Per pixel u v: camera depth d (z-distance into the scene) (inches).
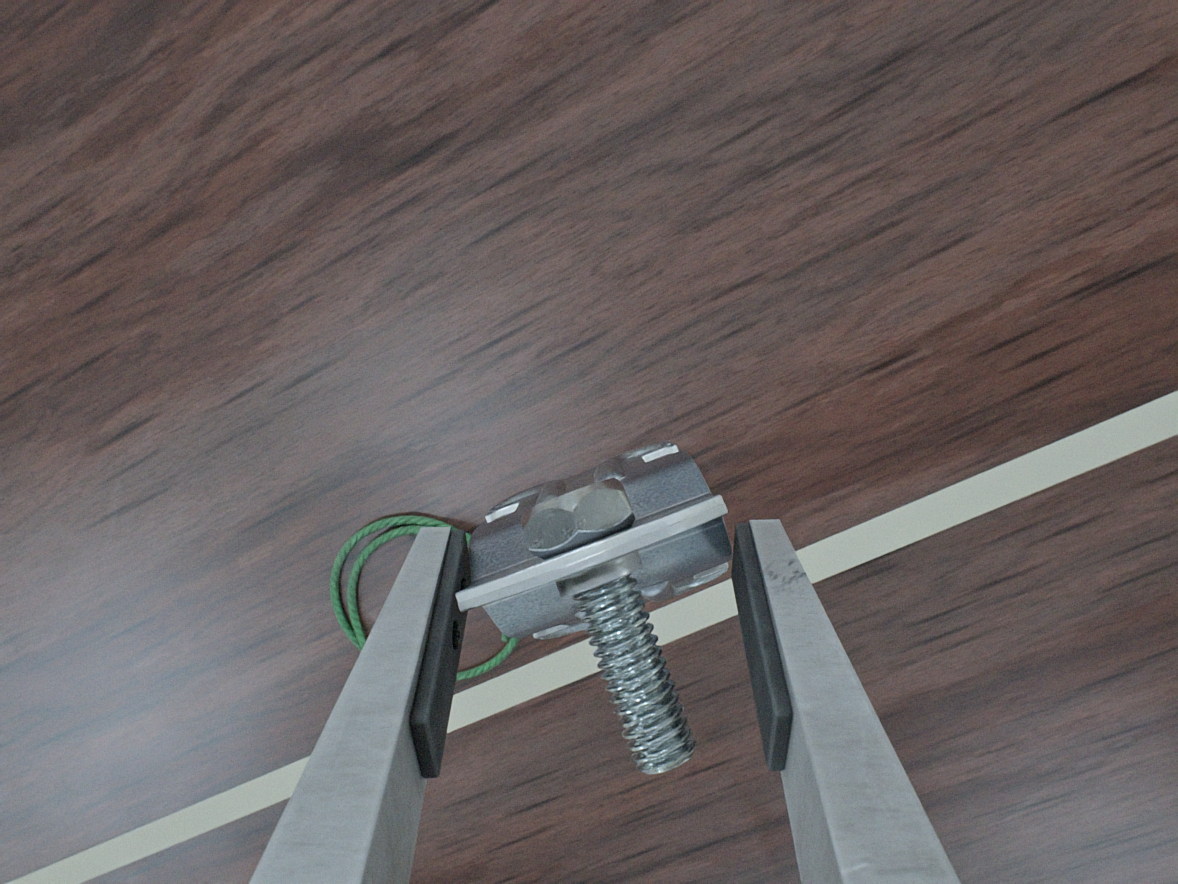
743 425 17.31
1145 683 18.91
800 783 3.46
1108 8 14.19
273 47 15.27
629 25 14.76
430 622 4.05
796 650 3.75
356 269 16.66
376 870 3.06
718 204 15.76
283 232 16.49
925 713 19.59
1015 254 15.73
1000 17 14.34
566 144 15.55
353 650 20.01
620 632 3.80
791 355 16.71
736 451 17.53
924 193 15.45
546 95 15.26
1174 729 19.30
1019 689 19.18
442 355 17.19
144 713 21.13
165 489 18.75
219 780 21.78
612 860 21.89
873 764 3.23
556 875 22.21
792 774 3.62
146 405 18.03
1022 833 20.68
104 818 22.54
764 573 4.21
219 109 15.73
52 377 17.94
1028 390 16.65
